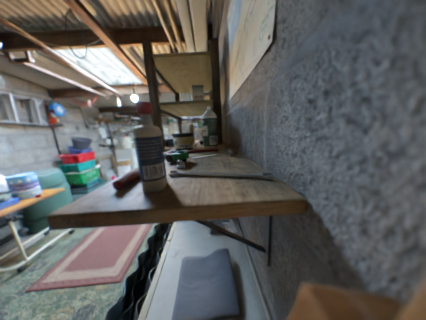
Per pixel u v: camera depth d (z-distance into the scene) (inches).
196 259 17.22
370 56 3.73
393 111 3.33
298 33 6.49
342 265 4.94
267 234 11.19
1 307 43.70
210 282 14.24
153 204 6.72
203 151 21.86
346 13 4.30
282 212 6.61
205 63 33.63
